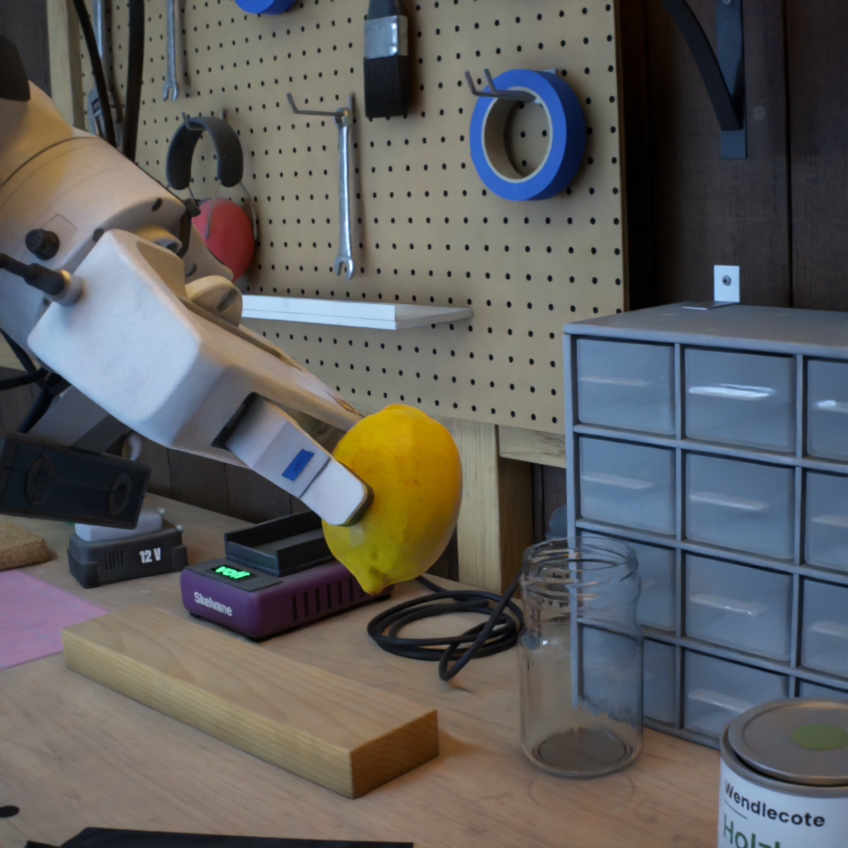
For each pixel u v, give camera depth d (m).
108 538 1.343
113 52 1.588
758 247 1.051
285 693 0.951
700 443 0.869
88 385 0.401
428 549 0.458
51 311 0.417
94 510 0.521
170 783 0.890
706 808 0.818
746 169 1.045
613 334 0.906
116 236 0.416
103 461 0.520
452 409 1.244
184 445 0.407
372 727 0.886
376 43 1.190
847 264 0.993
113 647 1.057
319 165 1.326
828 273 1.007
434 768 0.901
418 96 1.203
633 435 0.909
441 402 1.254
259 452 0.434
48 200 0.478
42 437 0.497
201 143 1.476
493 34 1.120
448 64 1.167
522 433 1.220
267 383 0.432
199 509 1.637
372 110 1.214
